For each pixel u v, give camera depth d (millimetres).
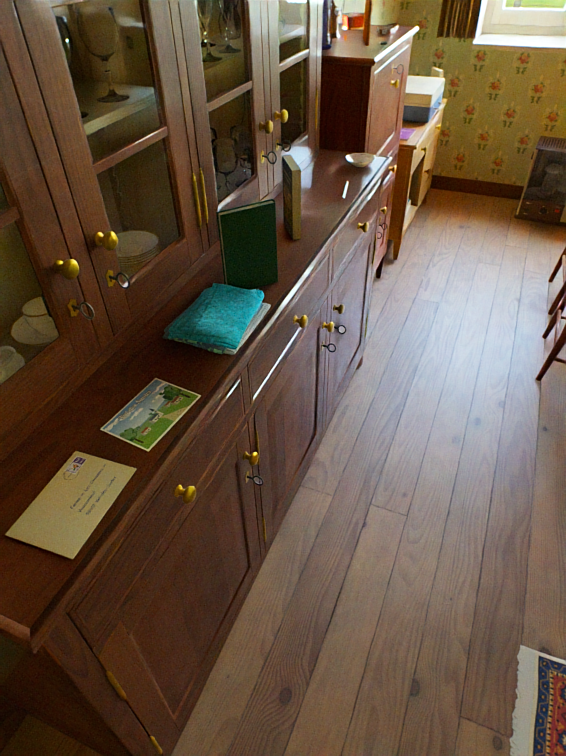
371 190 1740
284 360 1314
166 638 1046
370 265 2031
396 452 2060
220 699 1424
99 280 944
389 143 2359
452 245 3320
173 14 956
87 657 779
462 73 3475
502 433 2124
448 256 3215
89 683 804
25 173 744
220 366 1000
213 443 1023
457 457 2035
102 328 985
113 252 961
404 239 3392
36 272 814
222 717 1392
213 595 1251
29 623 642
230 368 995
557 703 1397
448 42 3398
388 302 2850
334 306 1648
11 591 673
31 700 1155
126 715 957
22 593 671
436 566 1700
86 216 876
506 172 3748
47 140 766
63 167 807
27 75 710
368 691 1431
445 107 3638
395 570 1692
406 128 2897
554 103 3385
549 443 2080
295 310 1298
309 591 1645
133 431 877
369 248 1949
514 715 1382
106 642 825
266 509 1497
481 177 3833
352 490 1928
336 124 1980
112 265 967
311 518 1843
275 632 1553
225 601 1351
